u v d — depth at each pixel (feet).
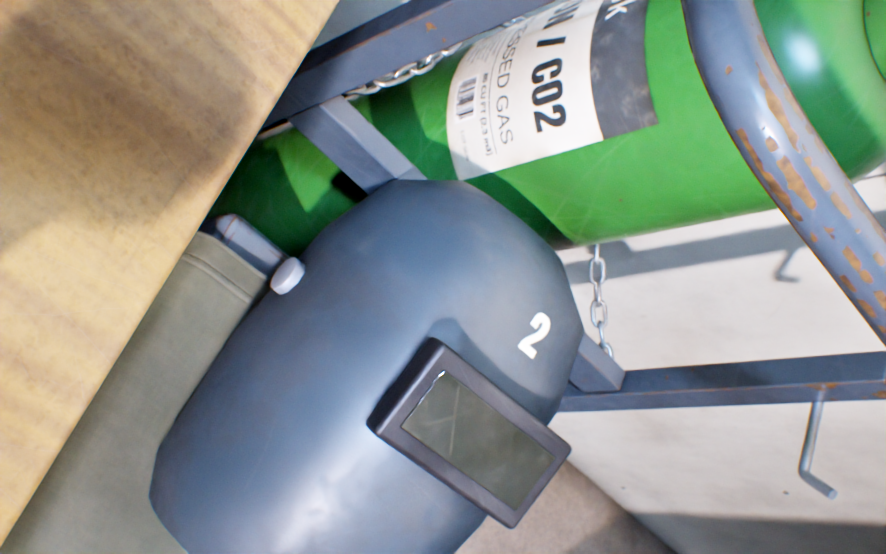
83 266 0.876
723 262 3.594
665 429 4.868
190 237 0.951
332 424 1.956
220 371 2.136
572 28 2.206
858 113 1.890
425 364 1.878
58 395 0.848
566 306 2.155
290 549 1.961
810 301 3.594
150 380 2.286
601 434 5.189
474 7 1.720
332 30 3.339
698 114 1.965
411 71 2.418
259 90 1.021
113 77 0.915
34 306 0.843
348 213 2.223
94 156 0.894
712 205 2.137
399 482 1.969
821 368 2.321
